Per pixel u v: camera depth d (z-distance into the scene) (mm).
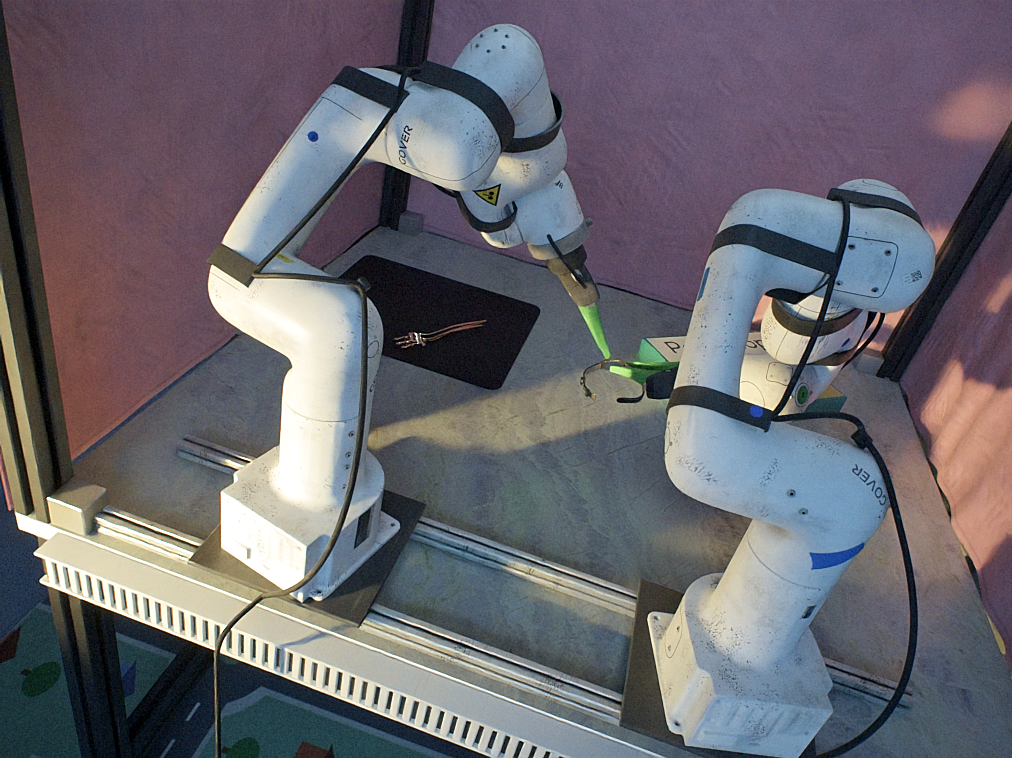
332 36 1082
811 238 593
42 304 632
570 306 1369
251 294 615
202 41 800
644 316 1397
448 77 639
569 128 1353
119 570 707
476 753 1365
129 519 732
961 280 1259
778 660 637
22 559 1520
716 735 625
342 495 694
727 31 1210
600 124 1335
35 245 605
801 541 571
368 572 728
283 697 1381
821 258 587
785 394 558
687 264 1416
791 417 543
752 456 548
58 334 727
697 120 1289
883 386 1354
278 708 1361
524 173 767
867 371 1382
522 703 673
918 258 588
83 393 791
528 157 746
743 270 585
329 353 597
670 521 923
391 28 1273
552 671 683
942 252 1269
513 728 654
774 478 546
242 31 863
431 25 1327
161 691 1129
